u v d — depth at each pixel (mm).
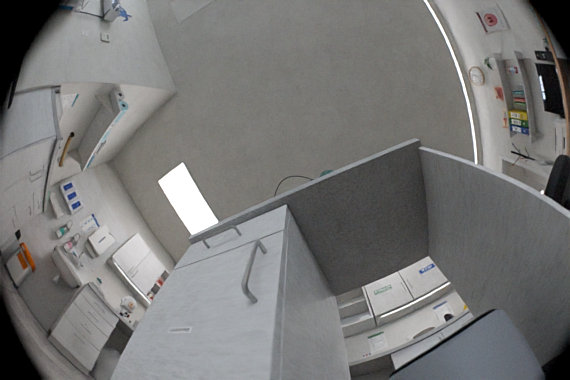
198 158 2153
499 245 237
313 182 556
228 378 149
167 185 2256
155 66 1387
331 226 605
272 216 532
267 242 412
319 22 1493
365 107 1916
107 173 1944
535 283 112
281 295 270
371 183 545
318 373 241
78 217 1284
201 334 229
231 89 1832
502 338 87
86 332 630
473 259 349
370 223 601
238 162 2186
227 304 277
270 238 423
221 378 150
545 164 657
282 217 496
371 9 1353
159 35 1397
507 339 80
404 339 1558
